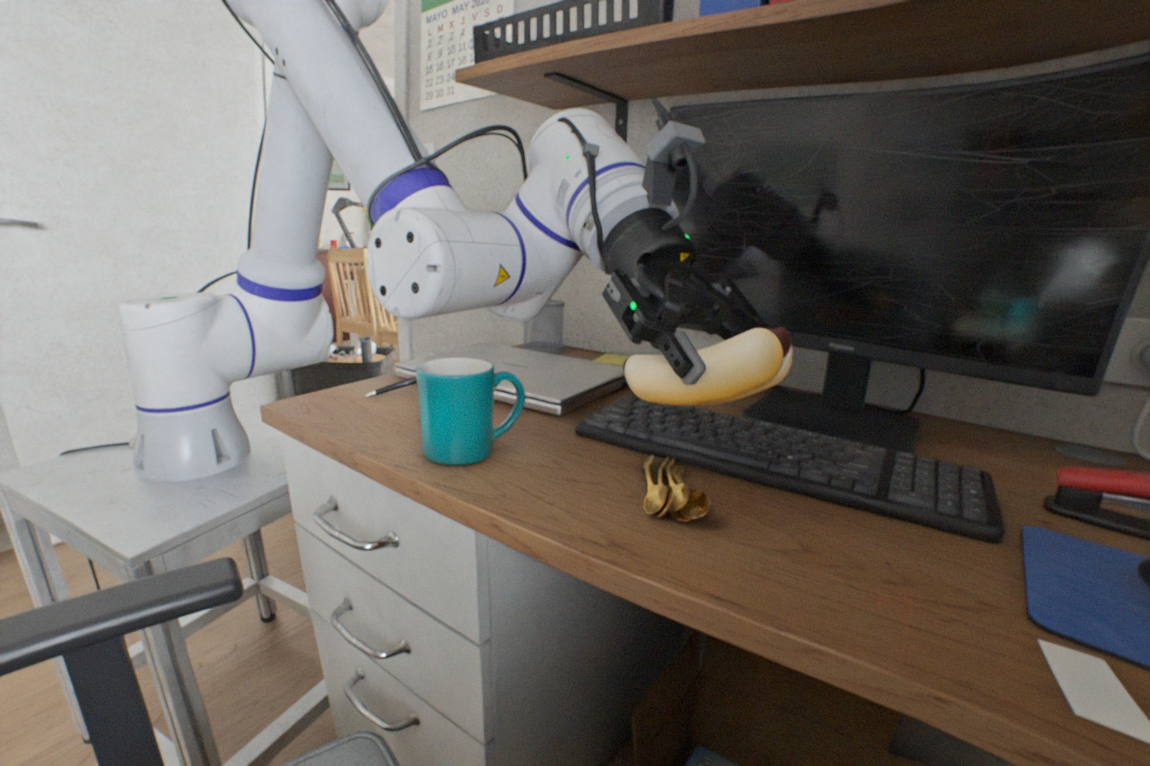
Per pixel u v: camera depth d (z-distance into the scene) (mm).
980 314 549
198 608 441
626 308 418
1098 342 489
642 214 466
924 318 588
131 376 789
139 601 420
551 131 538
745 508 481
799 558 401
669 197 472
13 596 1343
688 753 997
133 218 1559
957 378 726
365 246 4878
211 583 453
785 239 675
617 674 881
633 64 726
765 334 377
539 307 637
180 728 686
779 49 619
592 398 770
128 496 749
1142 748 242
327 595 775
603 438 626
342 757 510
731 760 967
